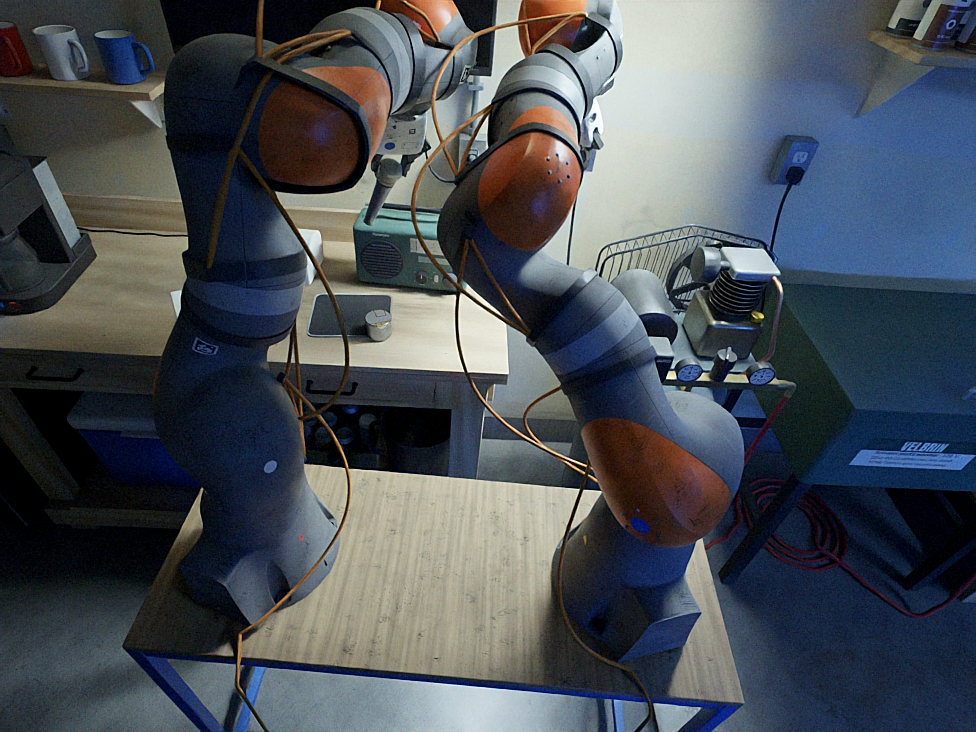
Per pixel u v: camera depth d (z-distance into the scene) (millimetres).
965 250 1714
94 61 1377
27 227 1365
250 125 557
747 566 1989
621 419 703
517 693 1644
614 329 703
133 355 1277
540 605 994
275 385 783
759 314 1378
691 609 854
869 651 1798
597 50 829
